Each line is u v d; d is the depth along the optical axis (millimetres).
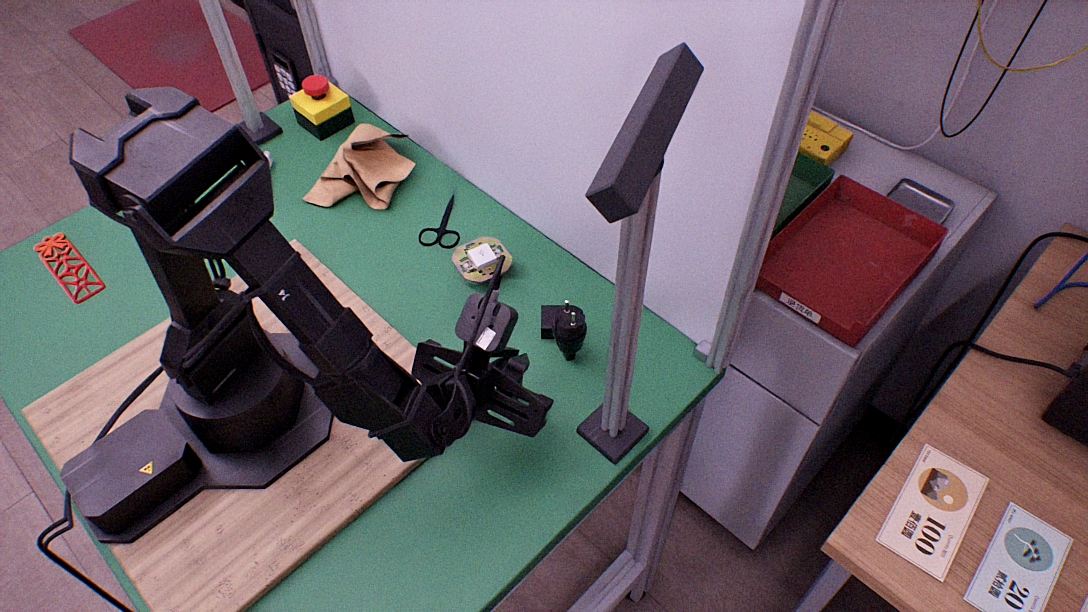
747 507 1490
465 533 821
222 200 559
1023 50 1097
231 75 1155
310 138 1243
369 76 1216
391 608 774
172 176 530
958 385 1009
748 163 735
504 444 887
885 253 1152
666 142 538
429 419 679
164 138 549
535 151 991
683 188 823
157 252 648
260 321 991
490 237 1062
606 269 1028
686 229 858
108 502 780
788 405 1213
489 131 1046
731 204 783
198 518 824
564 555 1634
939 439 960
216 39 1118
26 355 983
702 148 768
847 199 1212
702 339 957
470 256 1028
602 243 999
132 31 2940
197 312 741
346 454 868
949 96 1212
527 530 822
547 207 1048
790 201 1226
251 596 771
